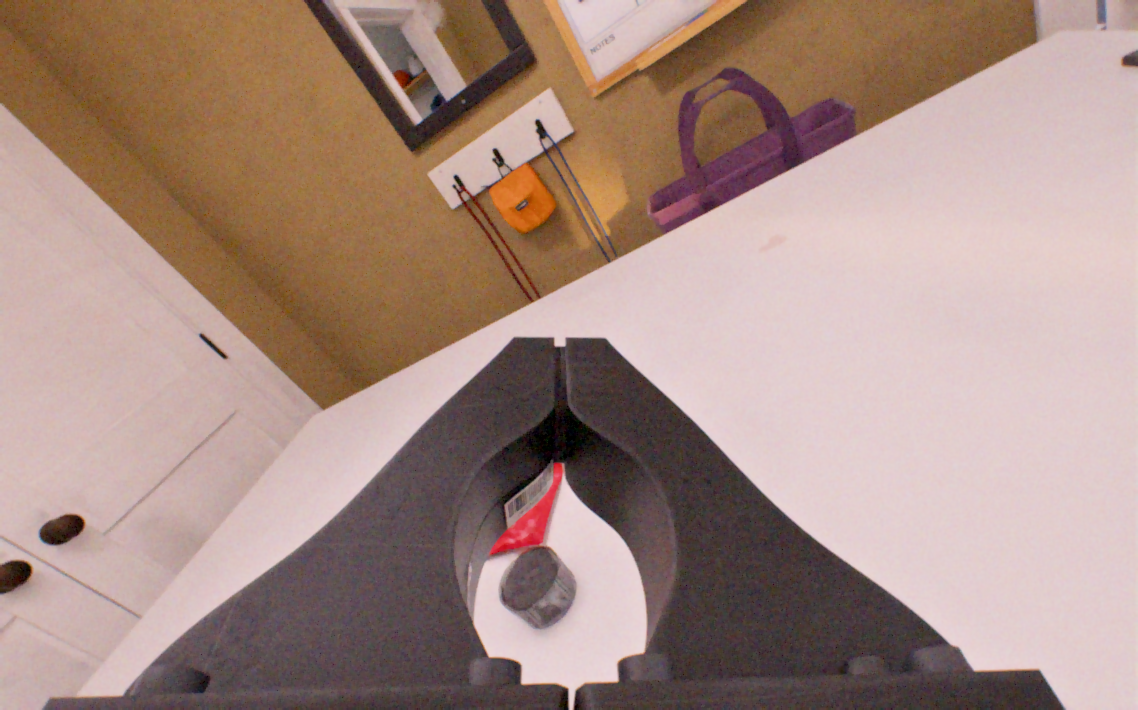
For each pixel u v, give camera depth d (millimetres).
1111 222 432
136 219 1459
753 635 55
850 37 1109
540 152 1324
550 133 1293
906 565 312
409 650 52
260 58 1303
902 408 401
